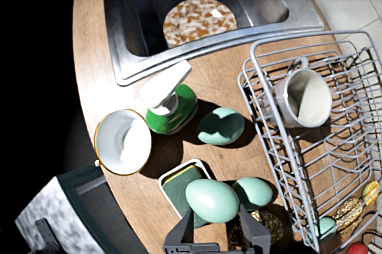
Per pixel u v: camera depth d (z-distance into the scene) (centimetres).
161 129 20.4
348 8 27.3
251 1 42.3
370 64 30.3
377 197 41.6
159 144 28.3
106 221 103.2
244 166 31.9
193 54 28.5
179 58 28.0
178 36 42.5
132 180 27.3
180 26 43.0
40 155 84.9
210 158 30.5
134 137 26.3
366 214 39.8
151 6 40.6
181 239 15.9
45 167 86.8
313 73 21.7
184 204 26.2
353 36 30.7
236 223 30.6
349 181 38.6
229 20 45.2
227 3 46.2
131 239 108.3
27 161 72.9
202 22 44.4
